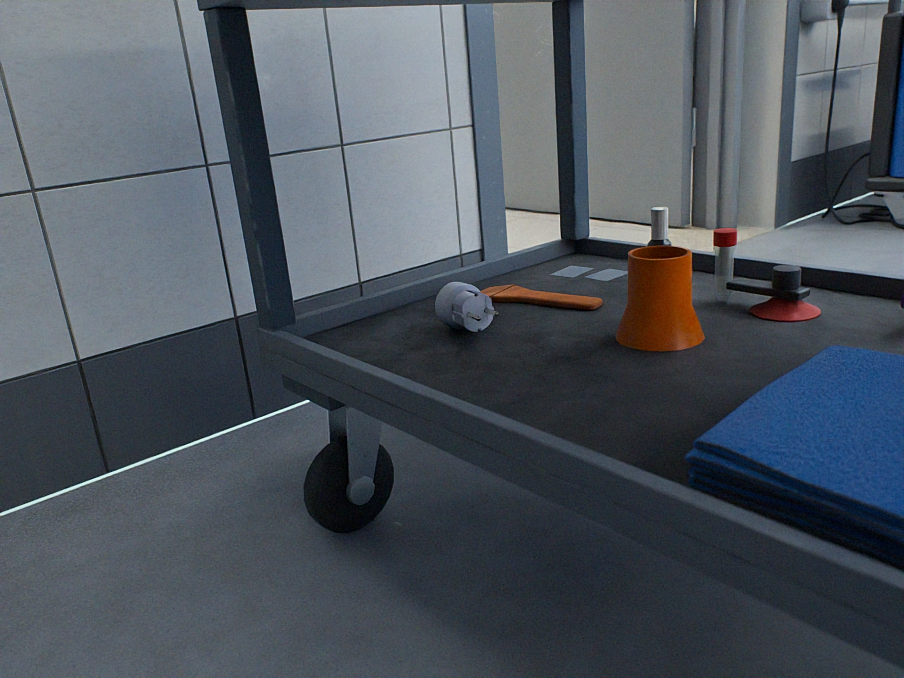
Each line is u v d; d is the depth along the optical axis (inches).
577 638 24.53
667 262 24.95
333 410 30.65
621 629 24.74
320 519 30.01
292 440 39.94
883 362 19.97
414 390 22.24
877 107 68.46
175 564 30.34
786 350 24.68
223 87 26.15
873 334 25.33
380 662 24.28
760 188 75.11
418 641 25.02
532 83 88.89
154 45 35.62
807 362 20.62
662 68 75.06
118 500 35.59
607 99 81.17
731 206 75.41
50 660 25.78
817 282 30.53
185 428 40.29
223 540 31.64
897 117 67.69
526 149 92.50
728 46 71.24
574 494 18.12
